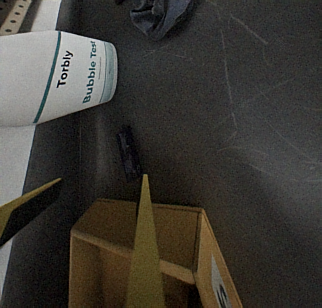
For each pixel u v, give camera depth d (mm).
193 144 94
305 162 62
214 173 82
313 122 64
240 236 68
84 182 155
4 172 139
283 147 68
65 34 134
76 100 118
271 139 71
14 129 162
